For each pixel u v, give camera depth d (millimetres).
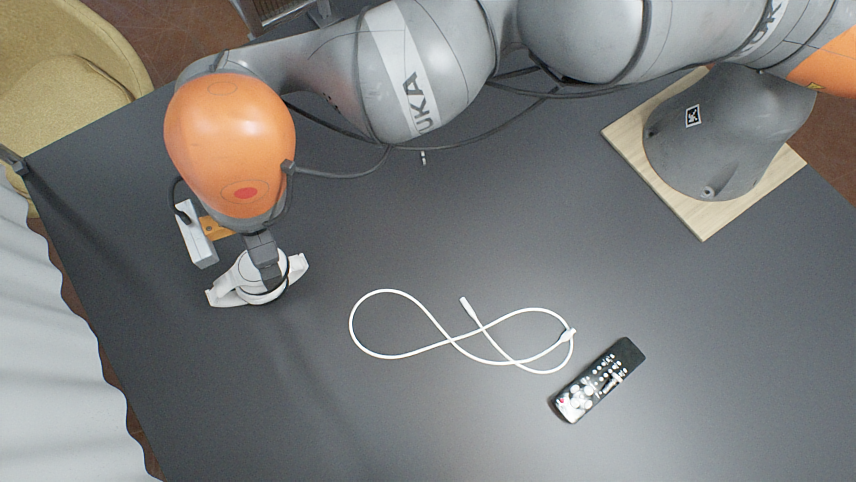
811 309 885
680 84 1027
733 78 771
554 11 460
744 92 767
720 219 930
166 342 855
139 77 1273
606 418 822
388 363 847
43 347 718
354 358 849
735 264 911
